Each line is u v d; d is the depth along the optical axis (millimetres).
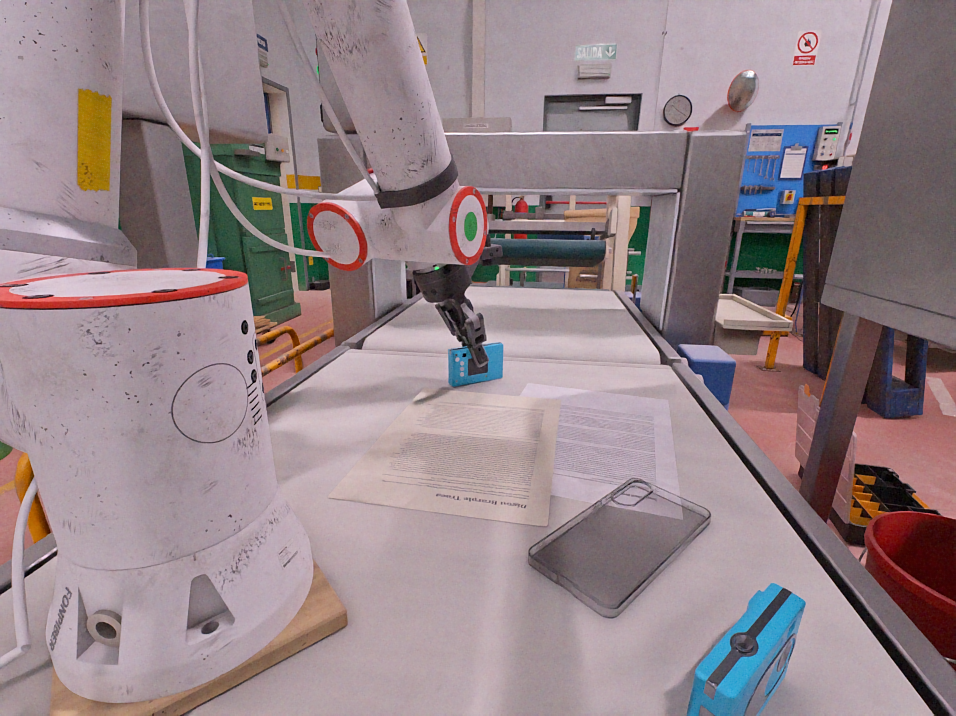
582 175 1012
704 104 4793
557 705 266
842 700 270
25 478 697
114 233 330
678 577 359
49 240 289
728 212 995
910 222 617
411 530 408
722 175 976
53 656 256
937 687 281
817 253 2732
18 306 201
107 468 227
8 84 276
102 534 237
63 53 290
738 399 2543
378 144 414
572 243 1912
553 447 551
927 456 1969
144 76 525
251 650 276
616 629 314
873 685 279
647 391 726
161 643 249
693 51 4669
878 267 672
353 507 439
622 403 679
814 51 4533
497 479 485
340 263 546
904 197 630
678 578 358
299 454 531
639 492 466
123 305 211
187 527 250
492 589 346
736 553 385
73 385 213
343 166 1076
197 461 246
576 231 2101
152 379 224
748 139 4782
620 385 750
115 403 219
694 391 740
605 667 288
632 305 1385
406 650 298
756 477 516
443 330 1073
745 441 578
